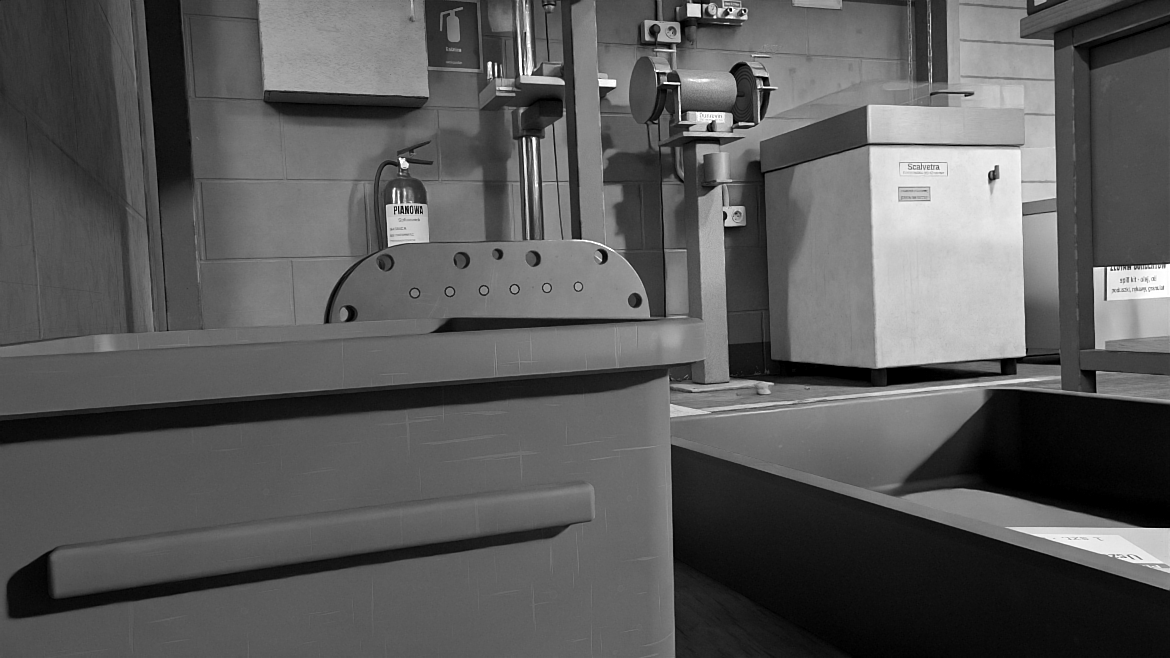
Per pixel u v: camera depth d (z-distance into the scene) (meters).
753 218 3.508
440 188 3.073
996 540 0.234
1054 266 3.357
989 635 0.249
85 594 0.188
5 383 0.179
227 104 2.834
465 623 0.224
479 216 3.123
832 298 3.089
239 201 2.850
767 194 3.432
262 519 0.207
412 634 0.220
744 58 3.482
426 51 2.903
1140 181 1.737
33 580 0.191
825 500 0.300
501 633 0.228
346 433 0.212
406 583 0.219
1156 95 1.701
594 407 0.234
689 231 3.164
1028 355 3.805
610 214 3.296
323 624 0.212
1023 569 0.237
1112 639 0.214
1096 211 1.826
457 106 3.090
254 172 2.865
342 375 0.202
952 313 2.998
